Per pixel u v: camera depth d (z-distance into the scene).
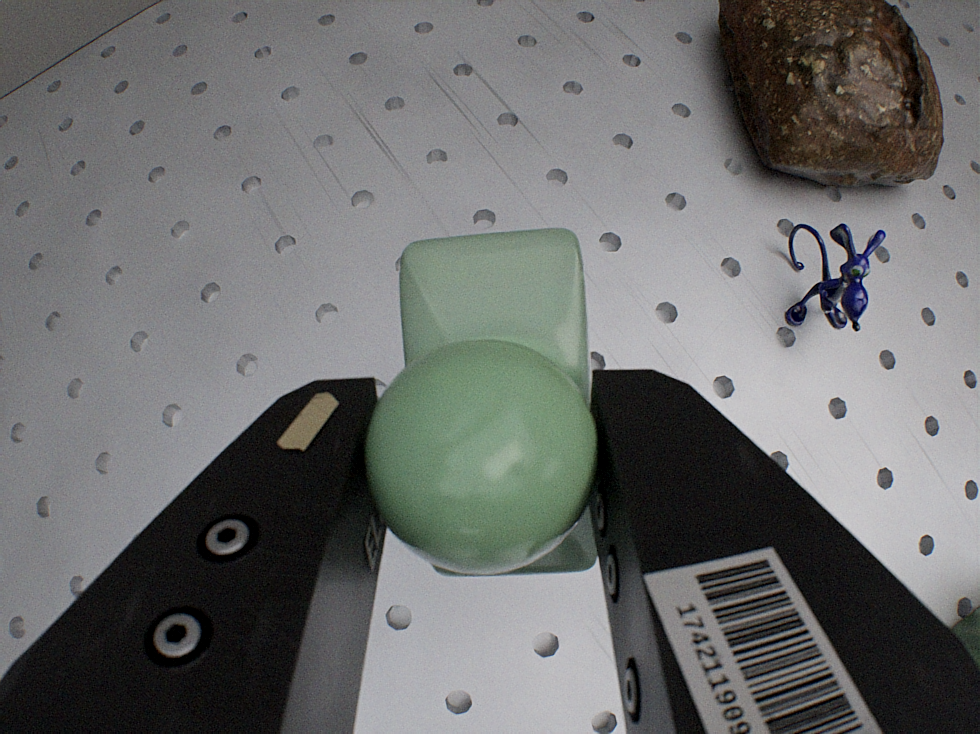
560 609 0.277
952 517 0.293
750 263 0.335
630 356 0.315
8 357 0.301
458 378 0.077
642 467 0.078
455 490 0.071
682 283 0.329
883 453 0.304
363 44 0.373
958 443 0.307
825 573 0.060
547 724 0.260
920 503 0.296
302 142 0.348
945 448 0.306
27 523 0.273
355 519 0.081
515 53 0.374
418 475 0.073
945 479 0.300
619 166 0.350
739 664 0.051
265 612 0.058
